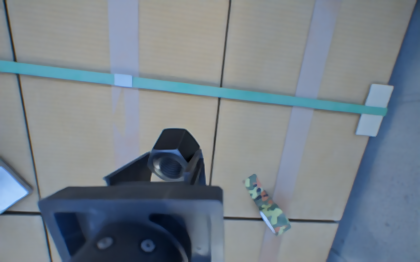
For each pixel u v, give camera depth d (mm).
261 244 453
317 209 439
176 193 91
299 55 335
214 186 97
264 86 345
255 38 319
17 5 275
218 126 358
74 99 319
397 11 329
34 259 402
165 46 309
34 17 281
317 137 385
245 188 404
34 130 327
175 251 91
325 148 394
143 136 348
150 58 312
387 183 392
